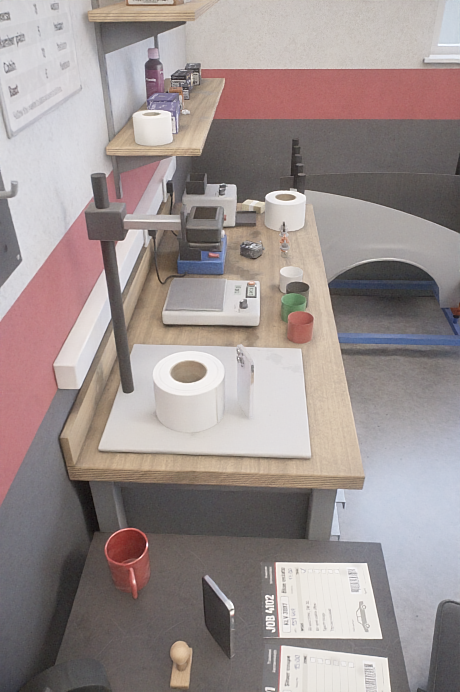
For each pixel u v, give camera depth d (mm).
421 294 3454
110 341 1368
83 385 1208
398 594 1837
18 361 894
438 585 1862
